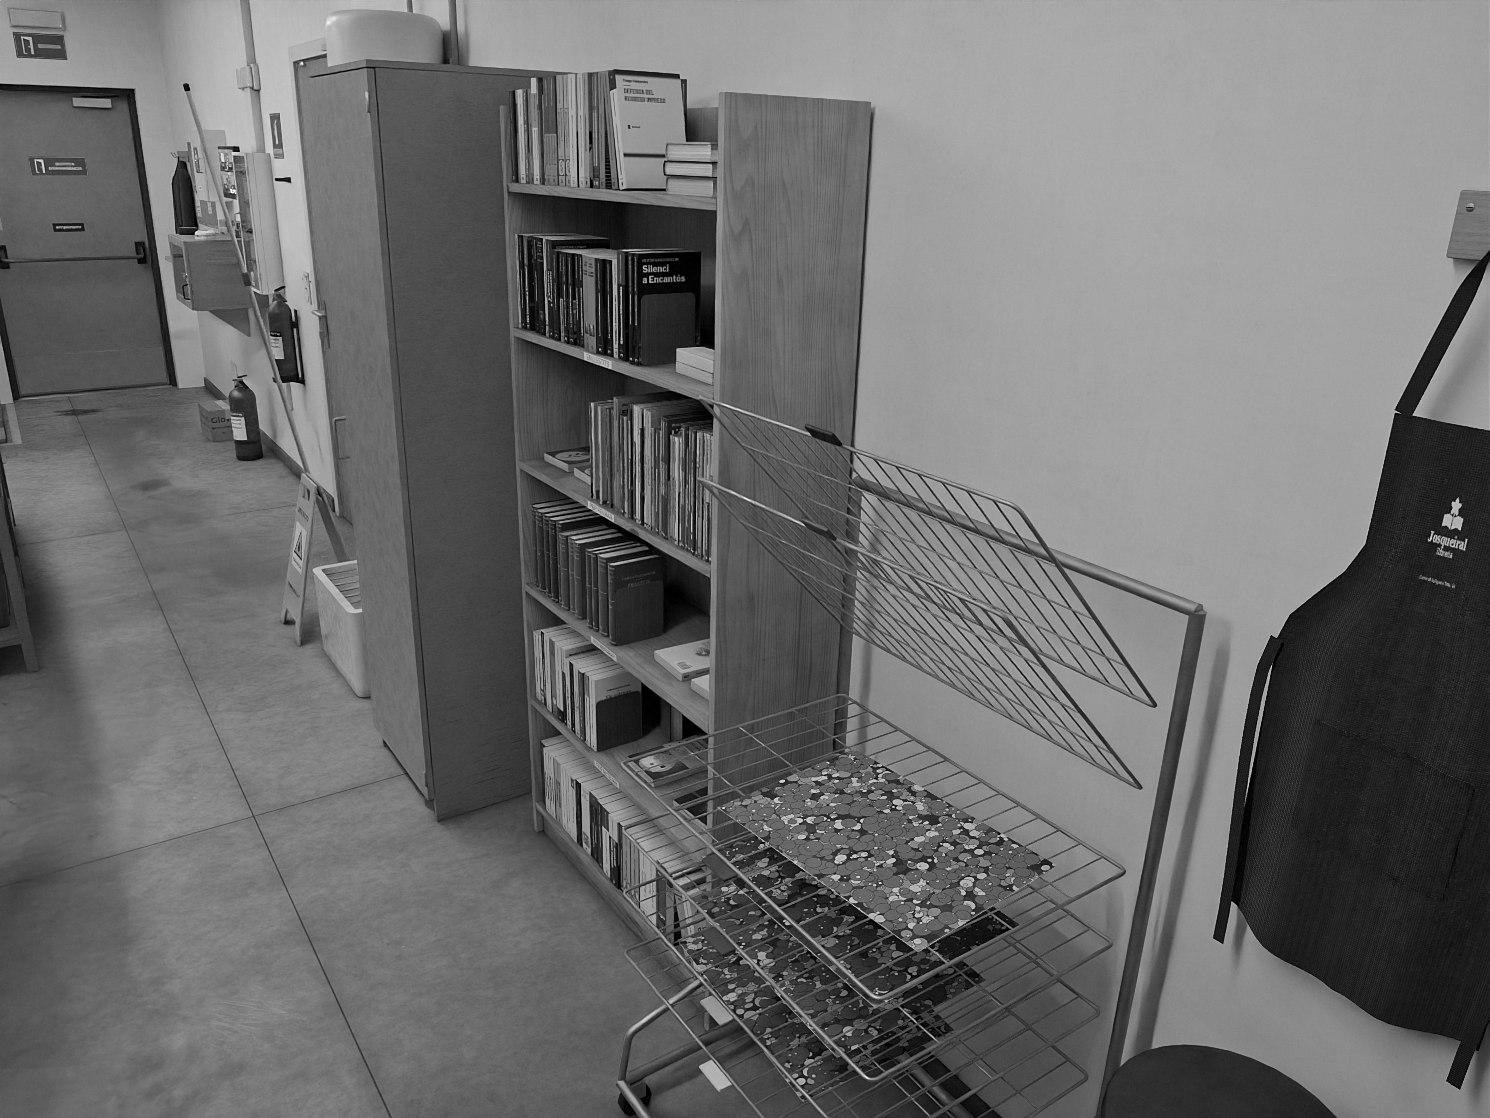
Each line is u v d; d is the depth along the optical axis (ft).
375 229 8.219
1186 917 5.310
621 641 7.911
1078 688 5.630
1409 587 4.016
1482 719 3.863
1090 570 5.097
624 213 8.502
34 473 20.084
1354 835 4.372
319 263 16.571
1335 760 4.352
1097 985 5.879
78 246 25.757
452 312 8.644
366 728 11.542
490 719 9.967
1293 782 4.549
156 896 8.849
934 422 6.164
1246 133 4.378
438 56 10.684
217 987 7.907
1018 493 5.737
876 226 6.272
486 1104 7.004
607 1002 7.893
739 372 6.103
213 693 12.179
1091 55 4.904
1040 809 6.006
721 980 6.201
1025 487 5.690
